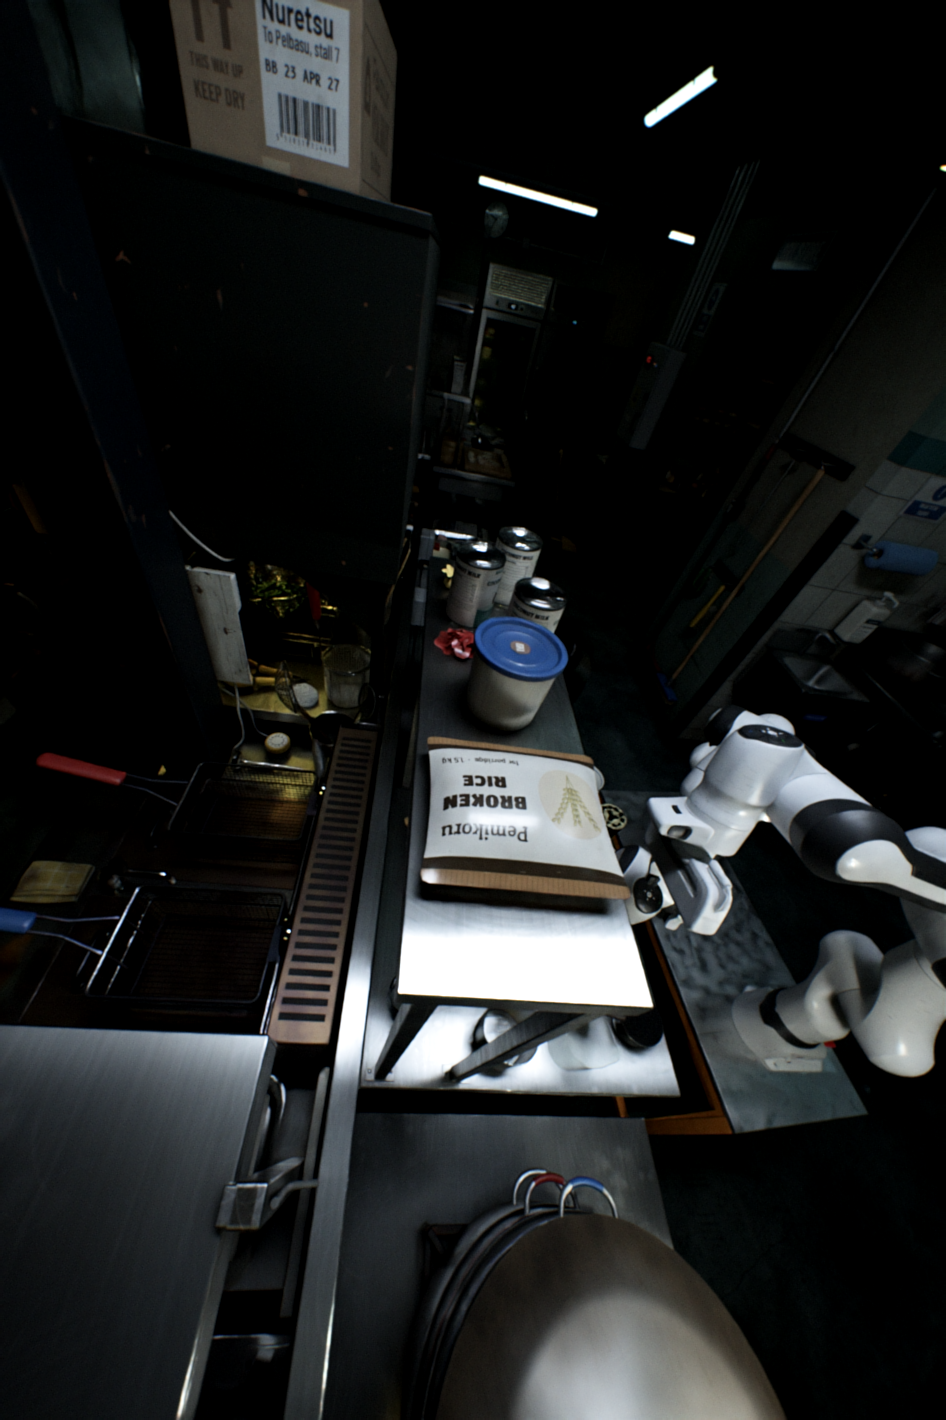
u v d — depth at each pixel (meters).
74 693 2.378
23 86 0.456
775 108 3.814
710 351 3.036
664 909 0.938
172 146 0.534
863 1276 1.386
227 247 0.597
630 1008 0.363
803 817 0.527
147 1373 0.301
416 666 1.781
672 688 2.969
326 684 1.256
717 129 4.376
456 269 5.059
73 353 0.559
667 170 4.565
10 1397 0.287
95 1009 0.796
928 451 1.663
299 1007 0.630
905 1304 1.360
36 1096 0.380
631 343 5.512
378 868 0.791
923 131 3.892
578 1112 1.539
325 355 0.678
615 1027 0.993
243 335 0.662
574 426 6.086
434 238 0.747
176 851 1.013
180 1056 0.415
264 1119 0.747
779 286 2.453
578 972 0.373
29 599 2.093
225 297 0.632
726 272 2.940
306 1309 0.455
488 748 0.485
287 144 0.654
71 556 0.744
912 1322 1.337
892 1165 1.594
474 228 4.816
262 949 0.908
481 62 4.119
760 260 2.629
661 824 0.611
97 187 0.560
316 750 1.145
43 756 0.853
